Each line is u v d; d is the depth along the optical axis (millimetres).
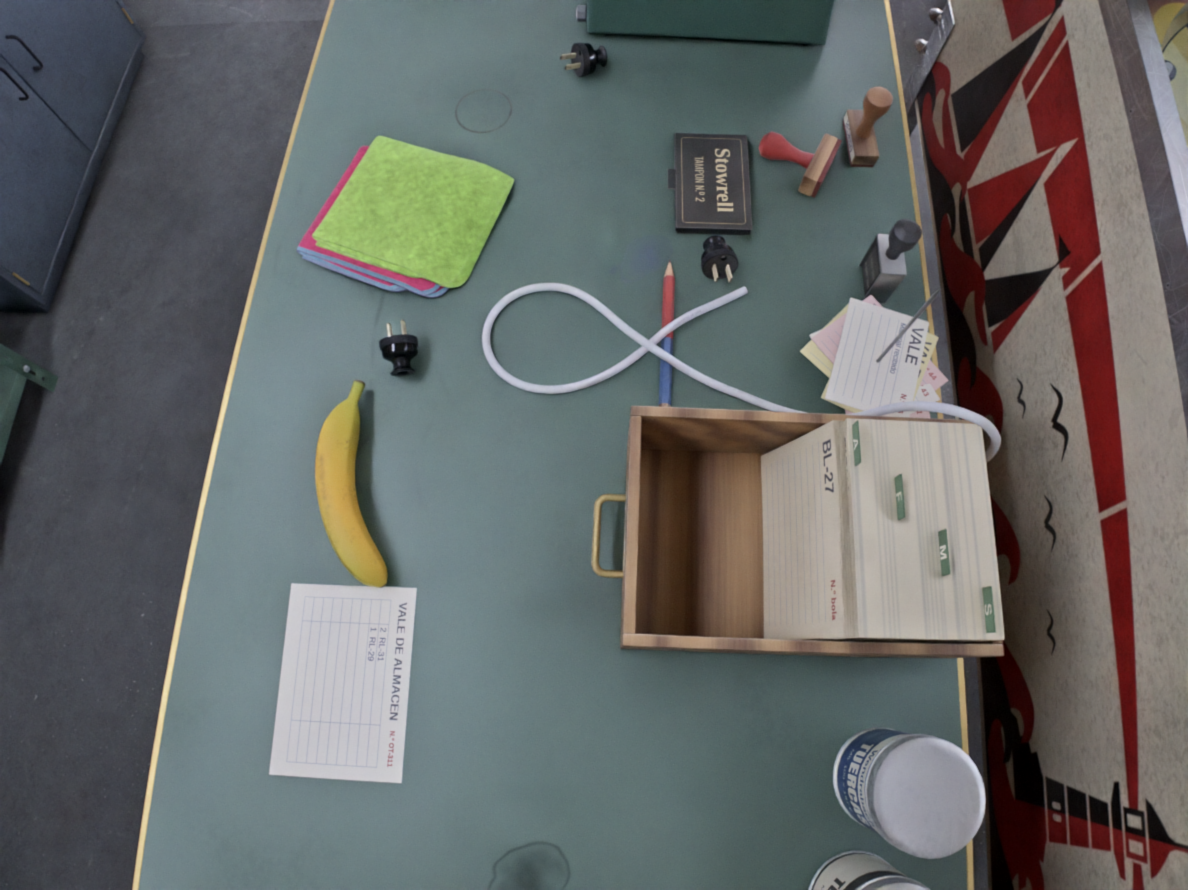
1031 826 703
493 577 567
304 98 721
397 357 601
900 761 443
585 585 565
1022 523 773
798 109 712
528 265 655
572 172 688
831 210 673
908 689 538
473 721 533
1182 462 539
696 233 664
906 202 677
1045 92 746
